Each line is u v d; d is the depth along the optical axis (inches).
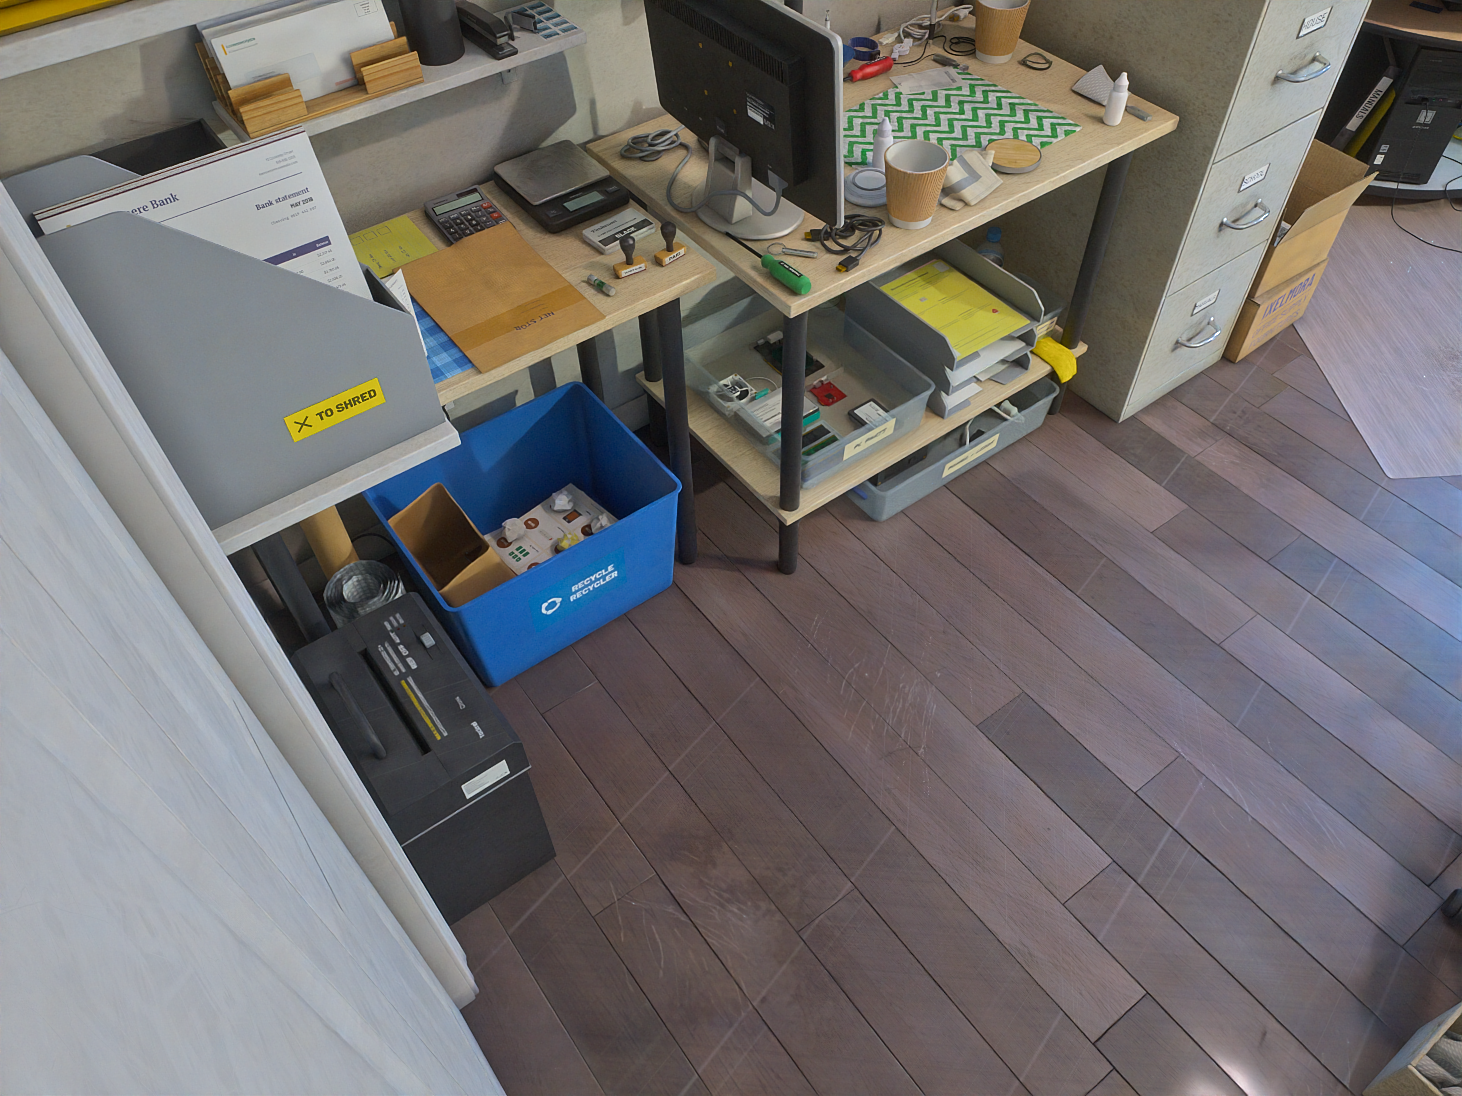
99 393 28.89
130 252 31.13
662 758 77.77
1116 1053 64.51
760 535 91.32
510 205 71.88
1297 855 72.32
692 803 75.43
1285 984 66.94
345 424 39.47
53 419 28.36
